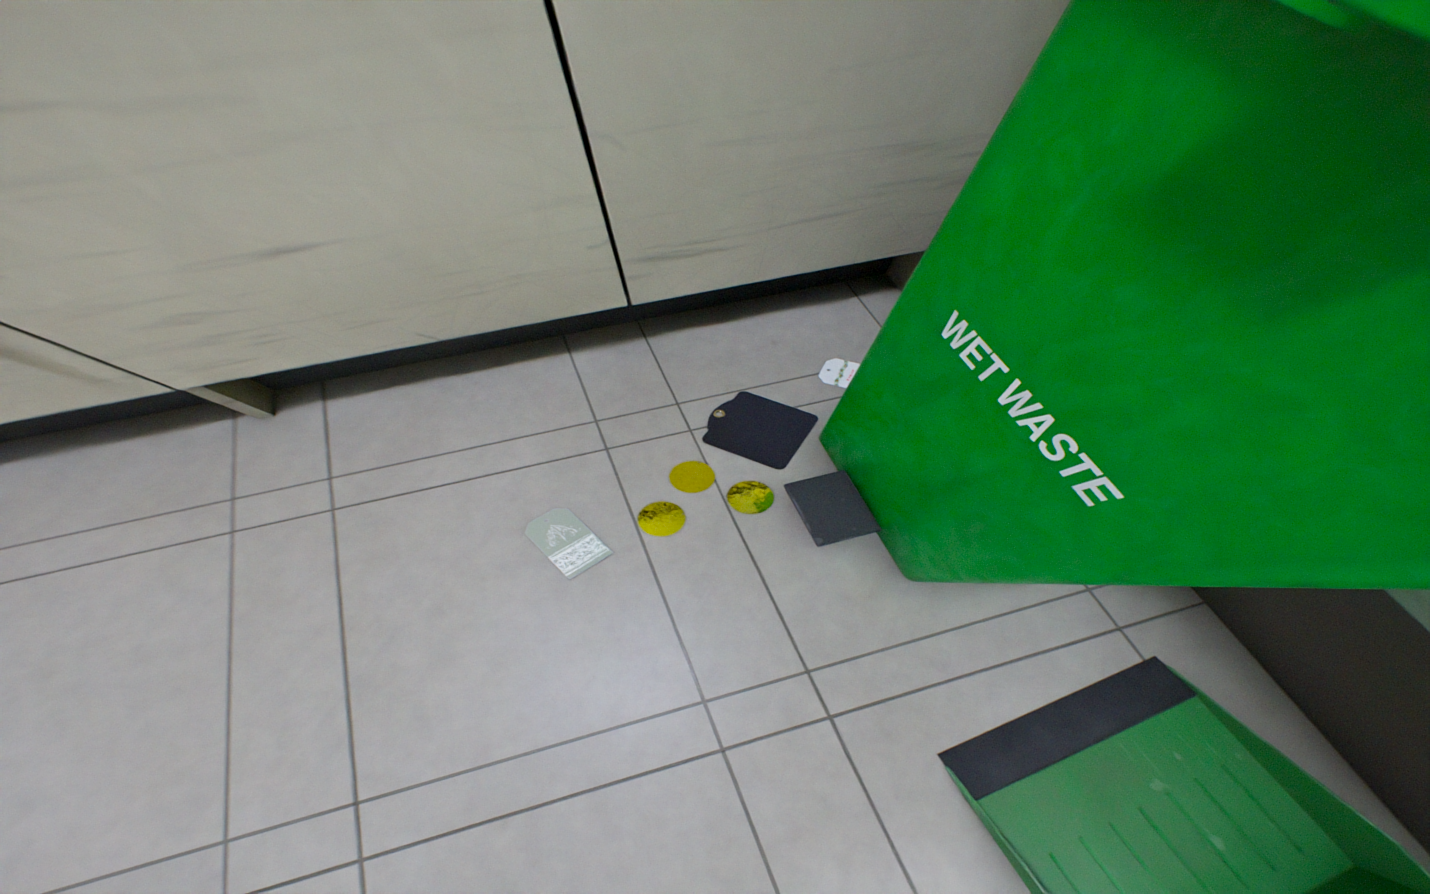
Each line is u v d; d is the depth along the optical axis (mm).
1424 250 84
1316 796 298
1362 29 78
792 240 379
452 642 361
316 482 421
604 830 309
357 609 372
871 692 346
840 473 394
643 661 355
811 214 356
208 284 284
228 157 222
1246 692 346
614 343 494
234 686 347
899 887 296
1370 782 320
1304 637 322
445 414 454
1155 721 334
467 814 312
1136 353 138
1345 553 112
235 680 349
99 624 366
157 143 210
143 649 358
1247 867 298
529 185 275
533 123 242
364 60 201
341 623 368
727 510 410
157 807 314
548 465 430
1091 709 338
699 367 480
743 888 296
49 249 242
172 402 444
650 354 488
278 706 341
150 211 236
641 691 346
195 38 181
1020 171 148
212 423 449
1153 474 148
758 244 373
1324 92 87
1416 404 92
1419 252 85
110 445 438
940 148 327
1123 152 120
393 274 311
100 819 311
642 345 493
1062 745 326
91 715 338
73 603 373
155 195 230
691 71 238
